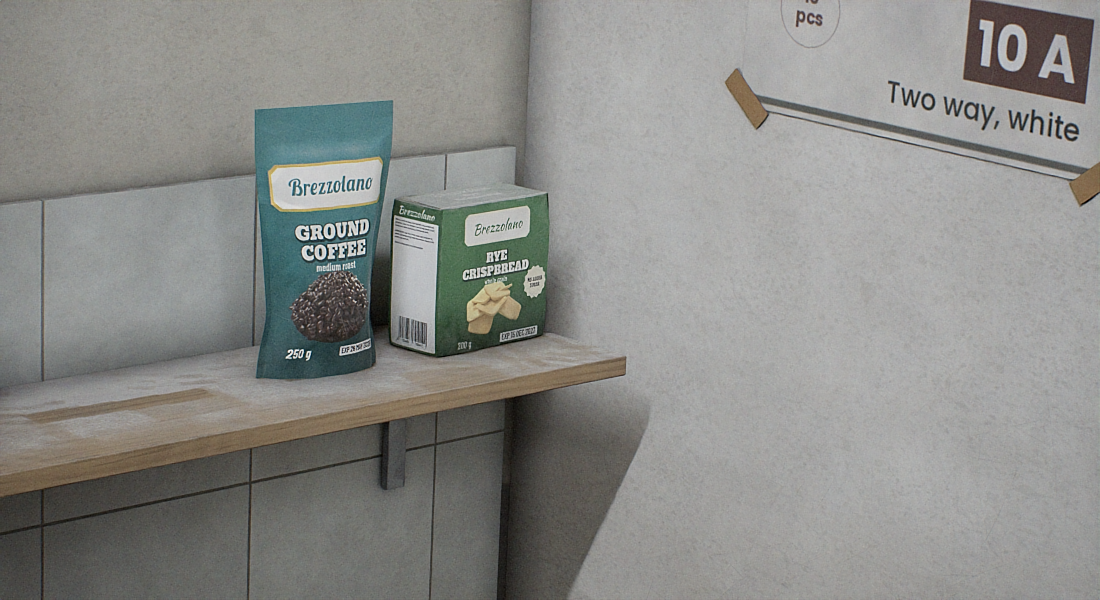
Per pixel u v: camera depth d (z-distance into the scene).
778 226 2.226
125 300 2.163
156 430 2.006
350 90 2.287
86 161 2.123
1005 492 2.090
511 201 2.273
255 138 2.109
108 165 2.138
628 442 2.387
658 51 2.300
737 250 2.262
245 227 2.229
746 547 2.298
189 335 2.212
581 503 2.441
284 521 2.320
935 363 2.124
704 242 2.289
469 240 2.244
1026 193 2.039
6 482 1.891
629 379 2.376
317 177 2.135
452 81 2.362
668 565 2.370
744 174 2.246
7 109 2.066
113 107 2.130
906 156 2.119
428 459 2.419
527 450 2.485
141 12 2.130
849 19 2.141
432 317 2.241
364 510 2.380
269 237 2.135
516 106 2.419
